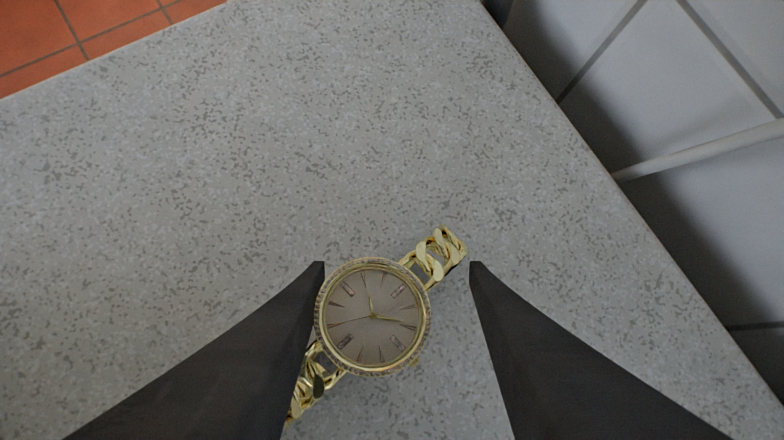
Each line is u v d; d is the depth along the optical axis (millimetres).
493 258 211
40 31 1143
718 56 192
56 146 207
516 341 115
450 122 226
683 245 260
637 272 215
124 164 207
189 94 218
